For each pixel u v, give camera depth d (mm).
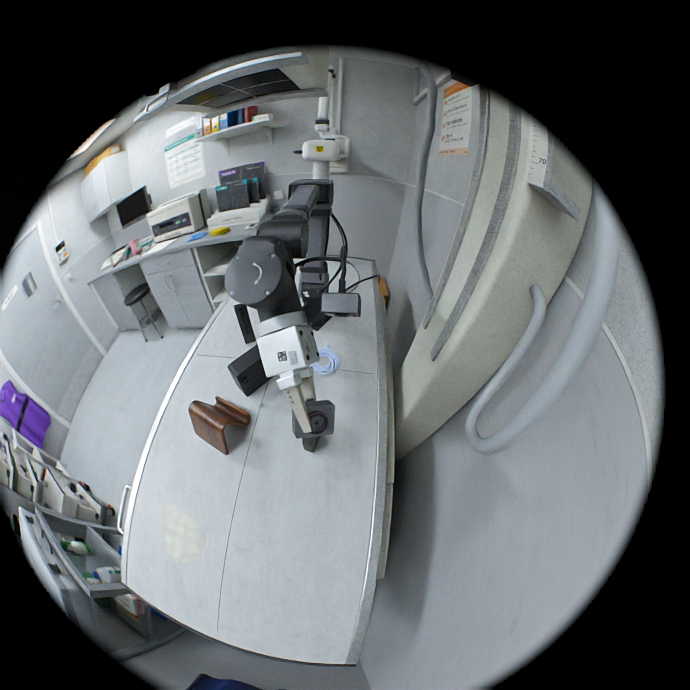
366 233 1402
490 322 267
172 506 362
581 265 102
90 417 1240
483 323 273
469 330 293
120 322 1691
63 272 694
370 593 286
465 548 331
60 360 970
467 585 256
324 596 286
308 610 265
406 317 1128
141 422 1281
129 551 267
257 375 504
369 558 331
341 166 925
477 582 234
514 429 144
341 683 247
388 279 1682
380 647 399
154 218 967
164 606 206
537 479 207
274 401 522
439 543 444
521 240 143
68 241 563
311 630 235
